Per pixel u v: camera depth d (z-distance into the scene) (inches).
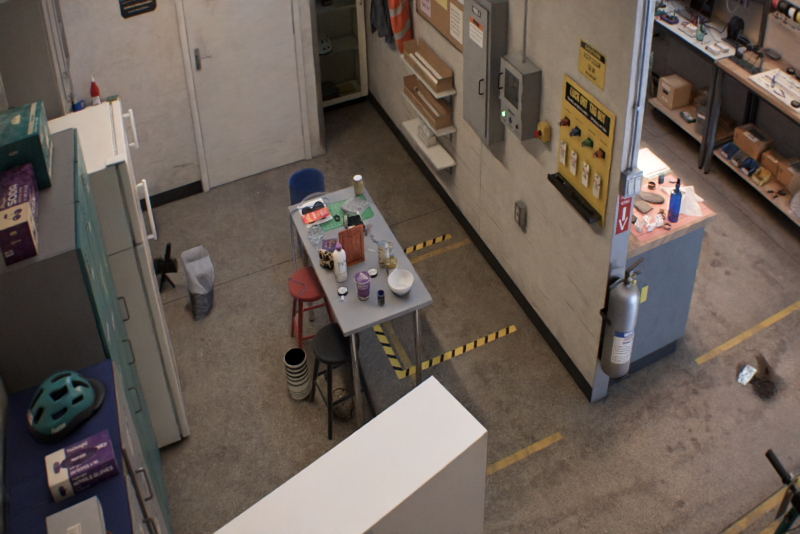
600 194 155.40
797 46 226.31
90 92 213.49
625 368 165.44
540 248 186.83
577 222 167.46
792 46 228.38
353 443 128.08
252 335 198.38
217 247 227.34
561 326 184.72
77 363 107.42
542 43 165.05
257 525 115.91
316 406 179.77
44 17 142.64
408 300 160.05
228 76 237.09
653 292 173.13
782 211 222.15
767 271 212.24
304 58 246.52
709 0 254.57
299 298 180.48
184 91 232.22
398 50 252.53
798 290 205.44
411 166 258.28
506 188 197.82
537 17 164.55
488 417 176.09
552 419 174.94
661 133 272.55
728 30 240.33
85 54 211.89
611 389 181.11
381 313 157.24
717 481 159.13
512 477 163.17
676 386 180.79
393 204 241.69
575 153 160.04
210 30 227.57
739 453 164.36
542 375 185.44
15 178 104.36
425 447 127.15
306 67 248.29
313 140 261.70
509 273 207.02
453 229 231.02
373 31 252.45
